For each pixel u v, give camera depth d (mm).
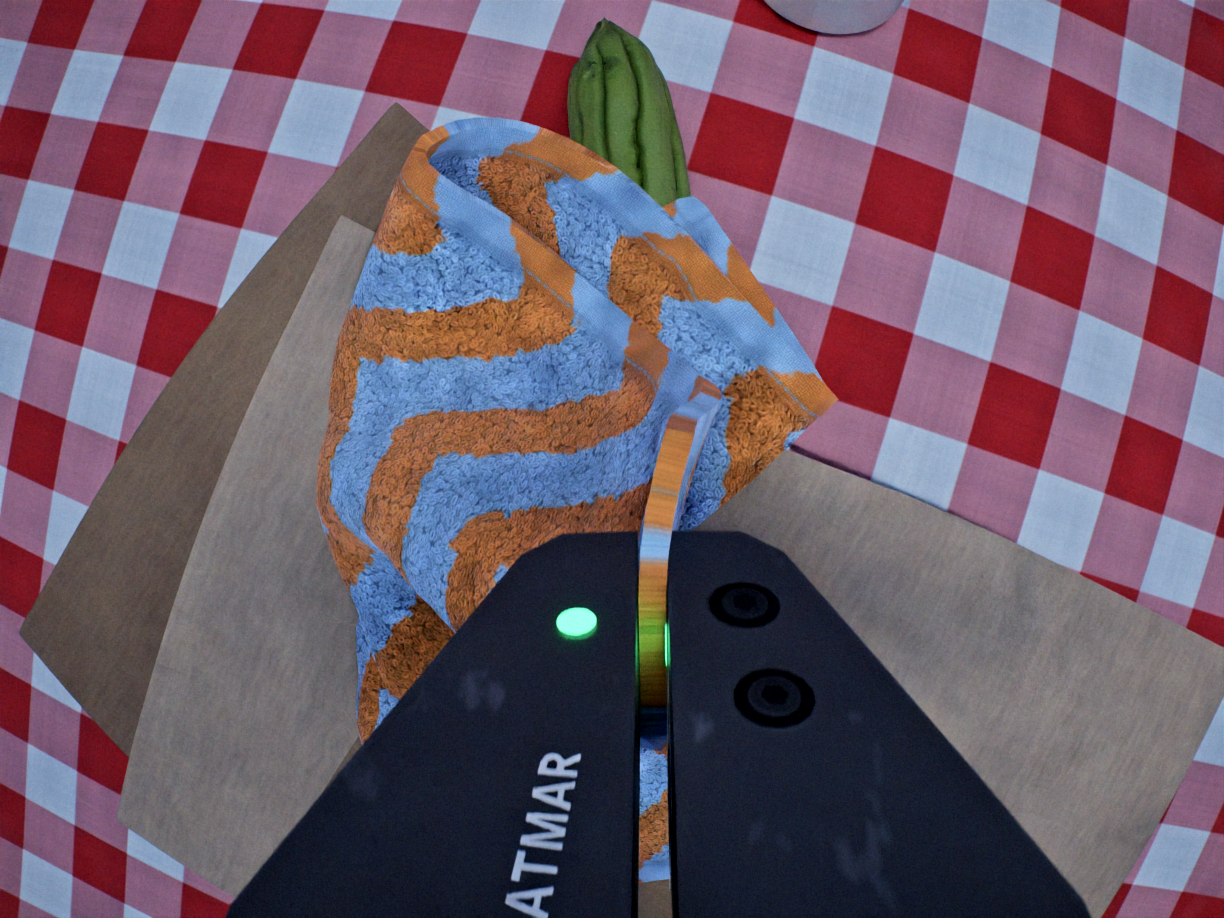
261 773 245
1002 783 237
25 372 243
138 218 239
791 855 59
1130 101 226
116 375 242
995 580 229
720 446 186
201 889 251
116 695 246
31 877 255
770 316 193
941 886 54
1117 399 232
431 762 69
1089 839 236
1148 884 240
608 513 146
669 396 154
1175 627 233
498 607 89
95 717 247
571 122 207
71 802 251
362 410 202
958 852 57
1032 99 227
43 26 236
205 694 244
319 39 234
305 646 241
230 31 234
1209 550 233
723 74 231
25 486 245
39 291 241
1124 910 240
